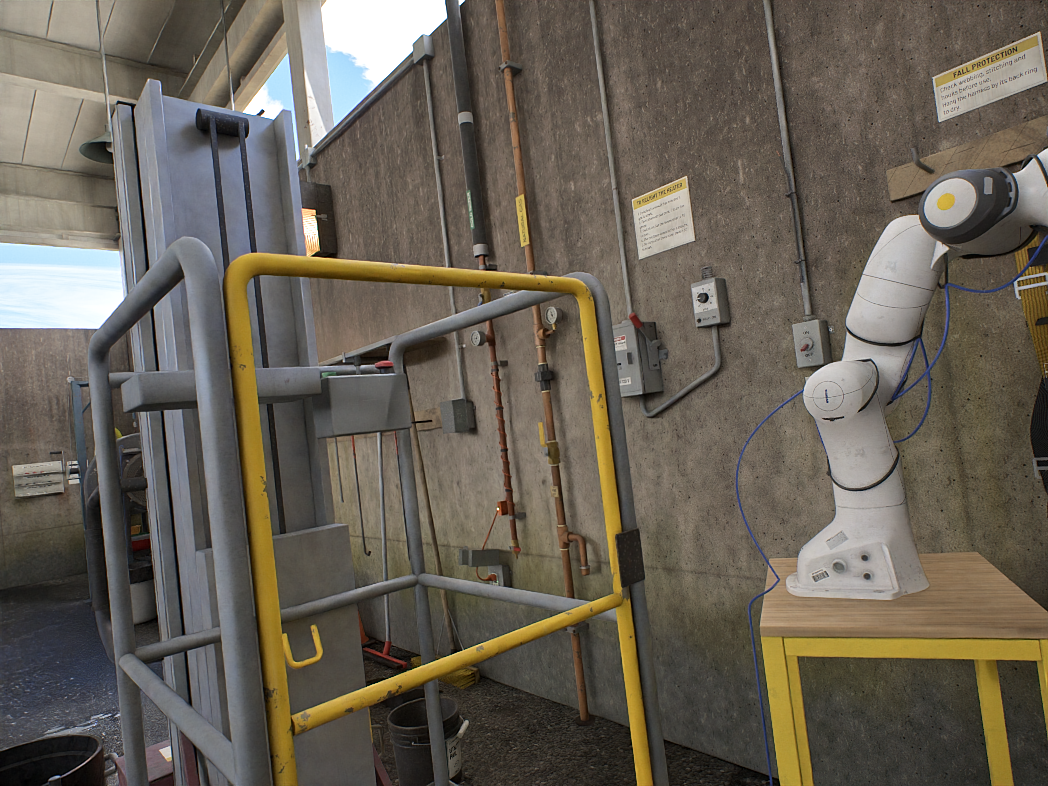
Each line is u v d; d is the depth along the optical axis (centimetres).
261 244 150.8
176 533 140.7
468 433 314.1
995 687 125.1
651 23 220.8
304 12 437.2
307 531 140.2
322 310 425.4
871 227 173.2
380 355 345.2
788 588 116.7
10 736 314.0
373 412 136.9
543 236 266.7
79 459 642.3
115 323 95.3
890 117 168.1
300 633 135.5
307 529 143.9
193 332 65.3
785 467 195.4
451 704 236.2
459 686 308.8
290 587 135.2
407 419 141.9
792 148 187.6
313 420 149.9
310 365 149.6
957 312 159.8
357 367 140.2
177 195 140.3
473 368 307.8
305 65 433.8
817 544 115.3
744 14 195.9
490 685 307.1
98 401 113.9
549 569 277.0
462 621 328.2
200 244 67.5
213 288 65.9
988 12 151.3
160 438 142.0
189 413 132.4
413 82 329.8
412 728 216.5
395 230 351.8
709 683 220.6
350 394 134.0
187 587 136.7
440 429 331.8
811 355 181.8
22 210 833.3
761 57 192.8
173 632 139.8
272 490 146.7
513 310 119.9
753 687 208.2
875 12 169.1
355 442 402.7
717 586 215.8
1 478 783.2
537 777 222.0
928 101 161.5
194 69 604.0
